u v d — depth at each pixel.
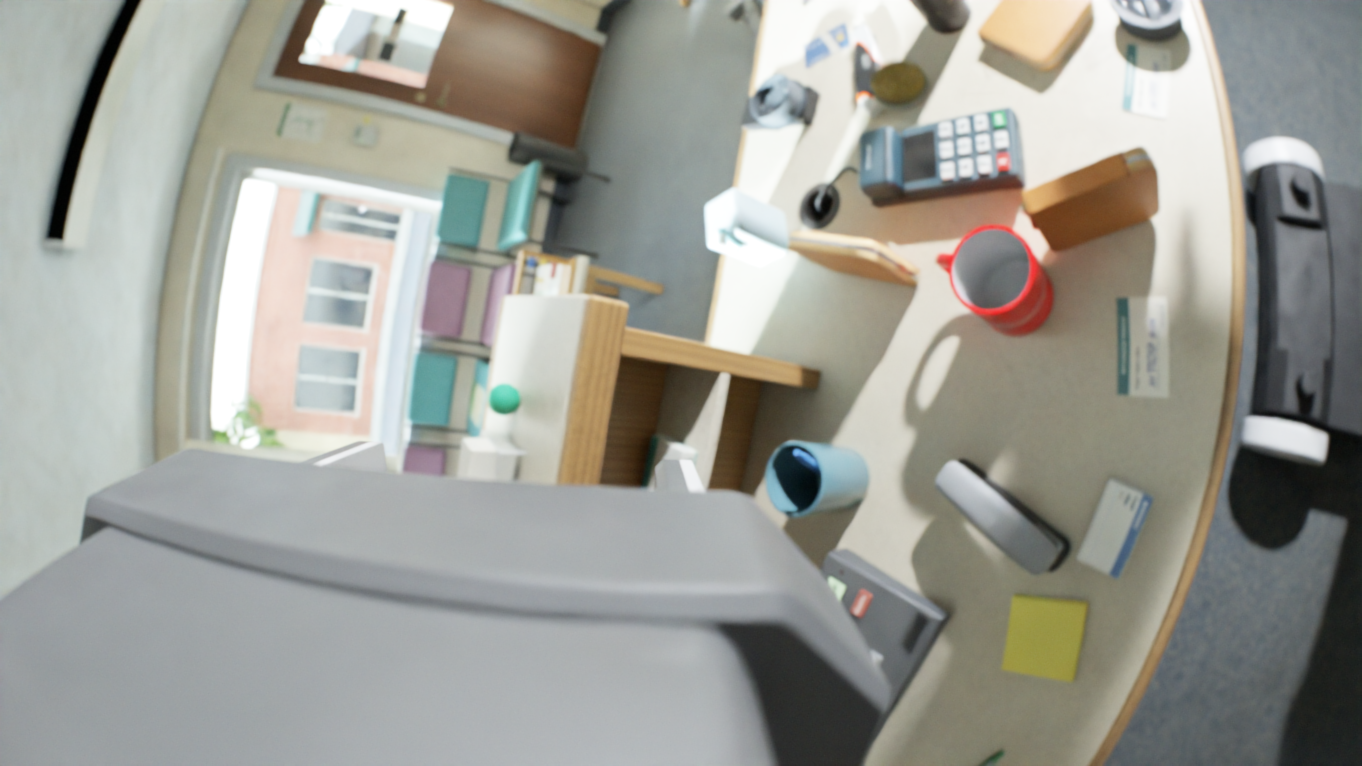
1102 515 0.319
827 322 0.609
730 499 0.061
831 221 0.610
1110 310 0.342
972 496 0.401
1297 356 0.383
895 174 0.487
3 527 0.519
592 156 2.920
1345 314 0.301
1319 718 0.262
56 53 0.389
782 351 0.666
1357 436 0.293
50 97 0.453
